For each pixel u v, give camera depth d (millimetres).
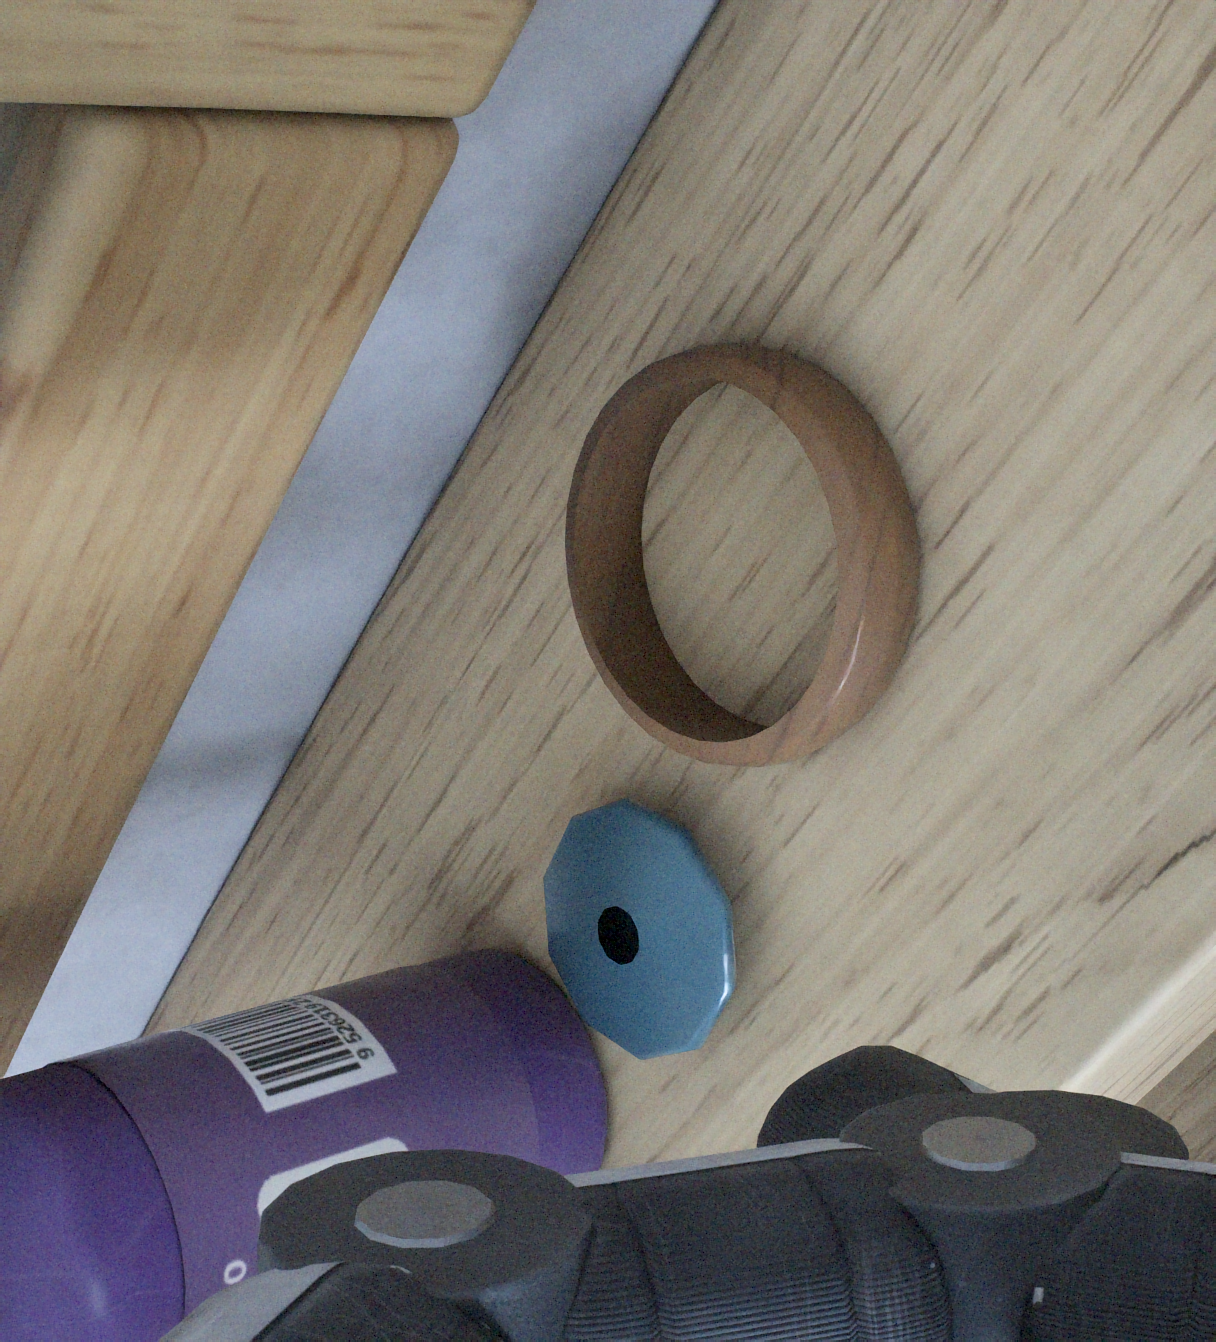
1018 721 245
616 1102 304
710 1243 146
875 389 254
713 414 273
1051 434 237
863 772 263
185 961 384
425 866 329
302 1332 129
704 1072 291
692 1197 150
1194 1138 542
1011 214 237
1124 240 227
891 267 250
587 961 289
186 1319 138
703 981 274
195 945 381
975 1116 164
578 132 270
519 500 302
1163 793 233
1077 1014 245
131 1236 251
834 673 249
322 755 344
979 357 243
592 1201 149
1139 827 235
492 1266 140
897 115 246
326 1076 277
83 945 362
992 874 251
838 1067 212
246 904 367
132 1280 251
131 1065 268
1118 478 231
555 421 295
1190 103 218
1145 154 223
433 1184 151
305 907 354
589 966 289
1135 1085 271
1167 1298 146
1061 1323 148
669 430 279
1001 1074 254
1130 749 235
